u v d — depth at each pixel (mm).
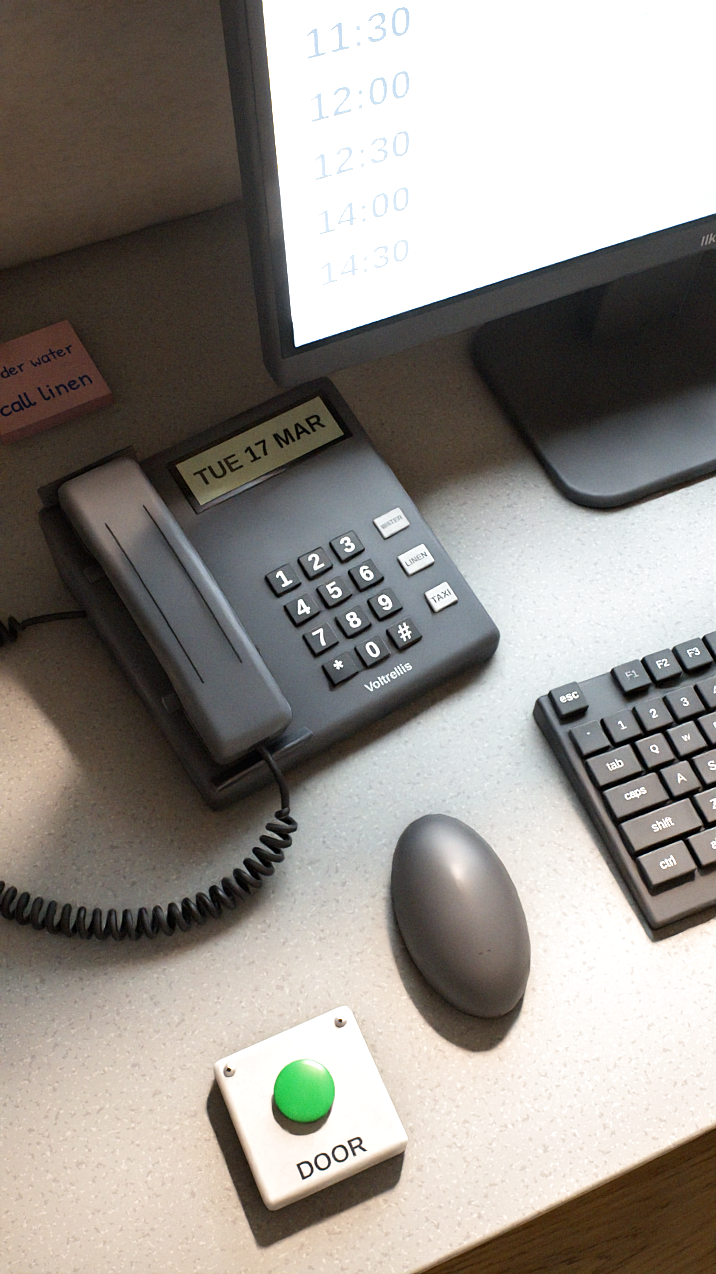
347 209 562
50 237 850
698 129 611
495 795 645
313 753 647
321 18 483
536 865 625
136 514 623
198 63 784
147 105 795
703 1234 1195
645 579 715
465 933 571
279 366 624
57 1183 549
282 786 610
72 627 701
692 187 642
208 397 791
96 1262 532
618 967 598
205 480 672
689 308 812
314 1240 536
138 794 647
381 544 676
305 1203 544
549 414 766
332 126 525
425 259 605
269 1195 528
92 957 603
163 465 673
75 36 733
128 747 662
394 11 493
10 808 644
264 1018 587
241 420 688
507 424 777
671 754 634
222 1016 587
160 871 625
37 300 838
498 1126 561
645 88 577
